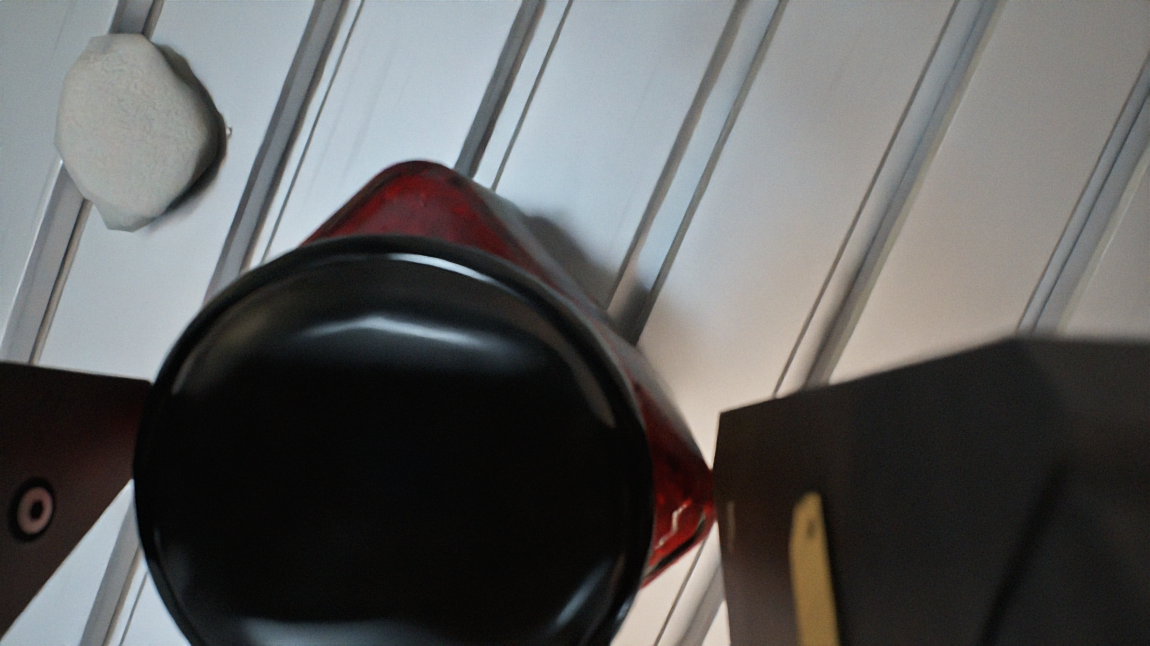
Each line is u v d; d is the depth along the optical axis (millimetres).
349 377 95
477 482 95
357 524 96
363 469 96
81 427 108
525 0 184
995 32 179
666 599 197
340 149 190
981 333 186
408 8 185
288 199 192
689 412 192
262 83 189
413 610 97
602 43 184
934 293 186
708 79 185
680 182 198
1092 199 193
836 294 199
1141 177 180
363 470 96
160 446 97
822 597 53
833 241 186
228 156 191
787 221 186
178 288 195
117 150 178
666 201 199
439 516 96
